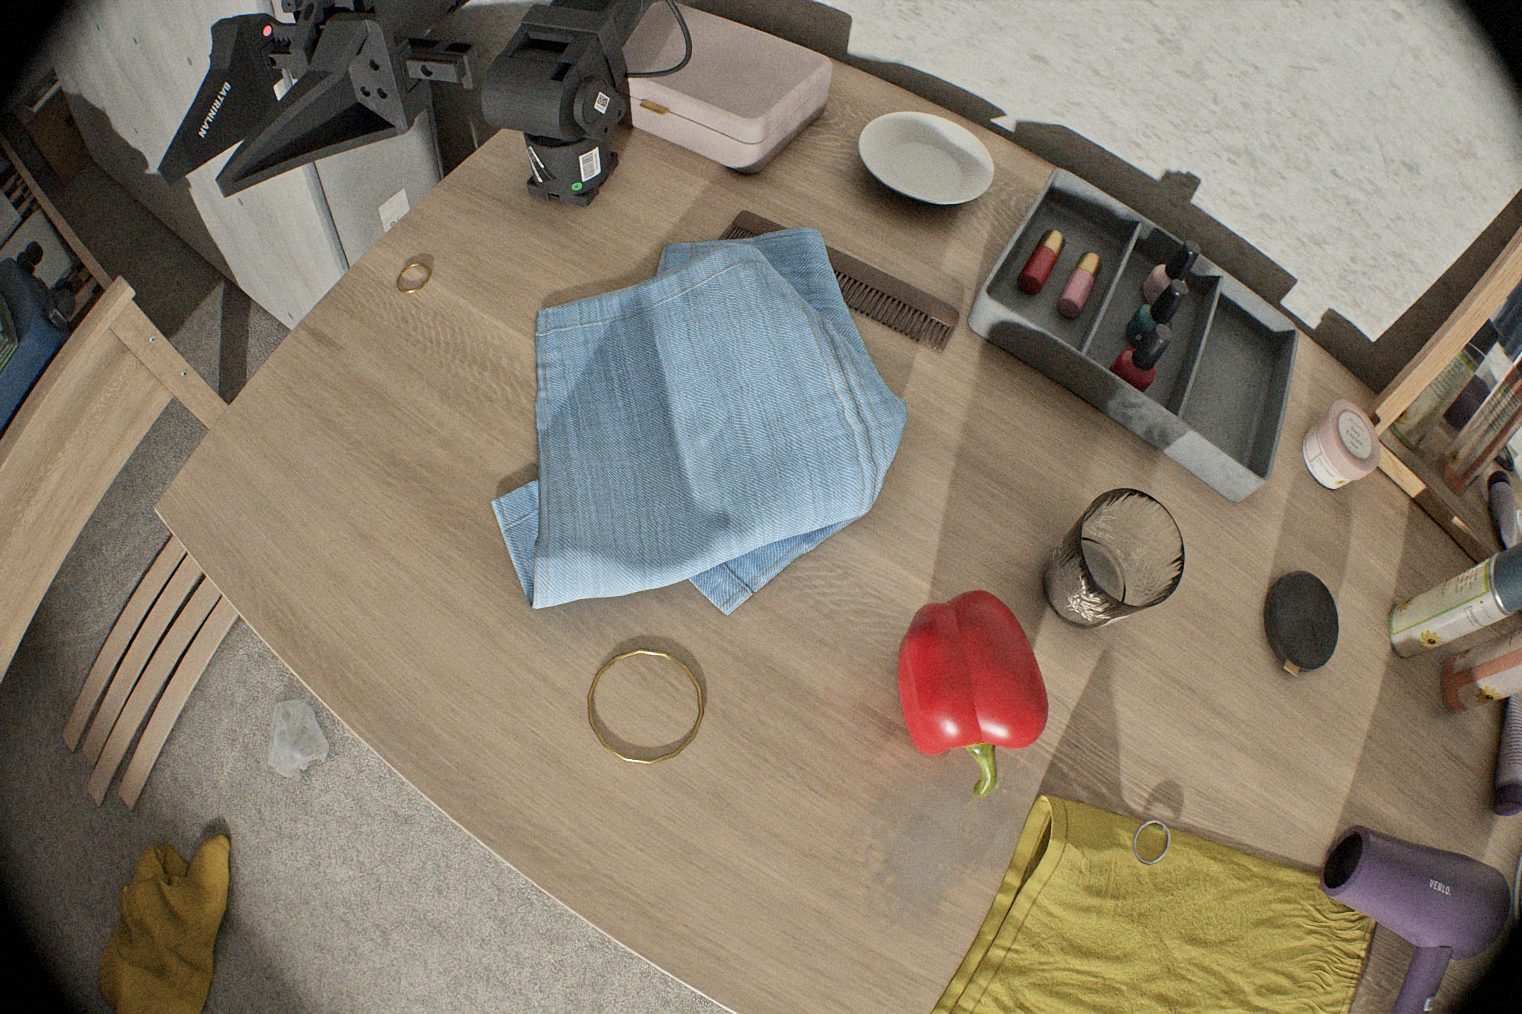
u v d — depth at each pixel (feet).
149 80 2.768
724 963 1.189
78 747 3.275
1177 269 1.635
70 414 2.799
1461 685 1.335
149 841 3.146
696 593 1.442
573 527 1.374
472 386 1.582
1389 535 1.579
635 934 1.200
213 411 3.867
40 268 3.491
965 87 1.965
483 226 1.753
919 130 1.890
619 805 1.288
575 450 1.505
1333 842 1.277
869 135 1.840
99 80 3.341
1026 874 1.262
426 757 1.291
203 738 3.442
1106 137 1.820
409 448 1.521
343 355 1.600
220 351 4.392
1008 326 1.605
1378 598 1.508
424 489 1.489
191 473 1.468
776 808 1.302
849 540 1.497
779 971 1.187
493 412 1.561
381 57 0.764
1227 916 1.216
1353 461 1.480
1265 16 1.216
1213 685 1.415
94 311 2.743
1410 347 1.598
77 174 5.222
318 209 2.733
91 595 3.666
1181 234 1.917
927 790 1.325
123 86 3.082
